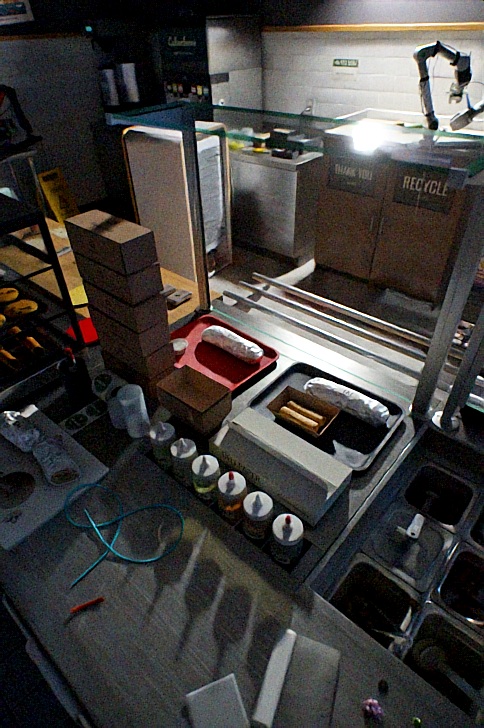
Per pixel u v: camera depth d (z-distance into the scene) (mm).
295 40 3409
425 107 2361
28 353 1357
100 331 1285
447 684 894
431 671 871
